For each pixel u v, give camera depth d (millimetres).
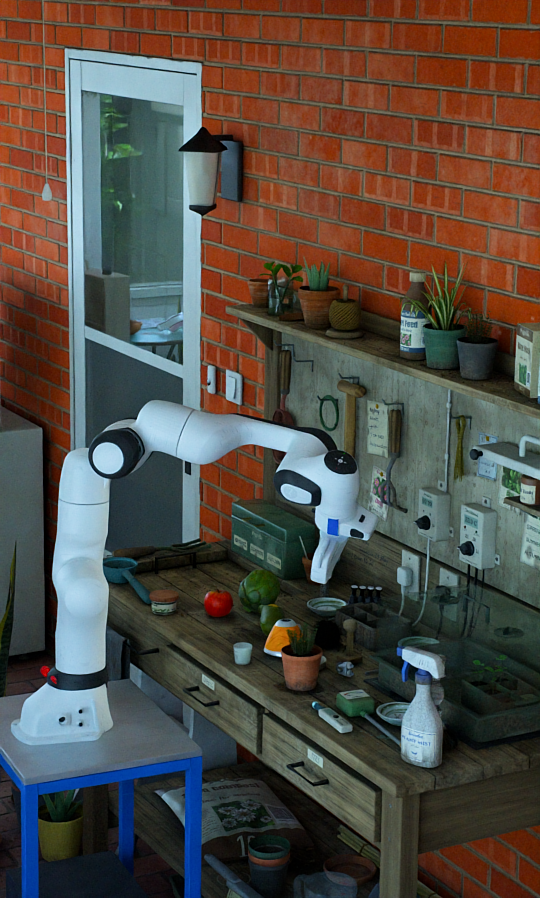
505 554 4208
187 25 5354
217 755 5357
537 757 3768
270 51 4959
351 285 4727
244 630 4438
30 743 4184
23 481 6548
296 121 4879
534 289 4073
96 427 6233
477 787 3766
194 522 5655
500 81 4106
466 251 4285
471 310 4285
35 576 6650
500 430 4168
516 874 4371
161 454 5817
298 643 4057
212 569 4986
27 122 6448
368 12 4539
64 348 6388
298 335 4660
